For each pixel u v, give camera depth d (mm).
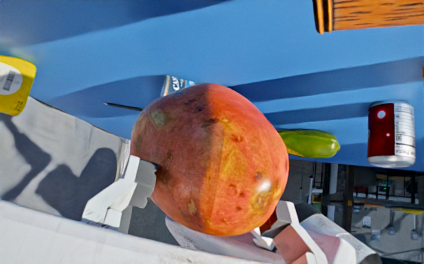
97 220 96
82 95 601
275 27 266
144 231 1492
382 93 363
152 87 487
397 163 370
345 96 395
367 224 6974
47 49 387
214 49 327
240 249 228
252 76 383
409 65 284
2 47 400
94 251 80
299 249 138
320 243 196
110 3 264
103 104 649
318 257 131
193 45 325
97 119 834
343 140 636
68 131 829
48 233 78
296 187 7735
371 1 94
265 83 399
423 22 105
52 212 781
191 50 338
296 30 264
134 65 405
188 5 253
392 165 382
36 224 78
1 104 403
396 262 5817
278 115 532
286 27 263
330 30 119
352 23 110
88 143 937
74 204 882
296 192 7697
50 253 74
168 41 324
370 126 395
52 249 75
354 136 589
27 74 431
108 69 433
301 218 396
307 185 7672
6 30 343
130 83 483
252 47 310
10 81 410
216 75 399
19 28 334
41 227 78
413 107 388
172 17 275
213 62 361
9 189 648
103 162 1036
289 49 300
